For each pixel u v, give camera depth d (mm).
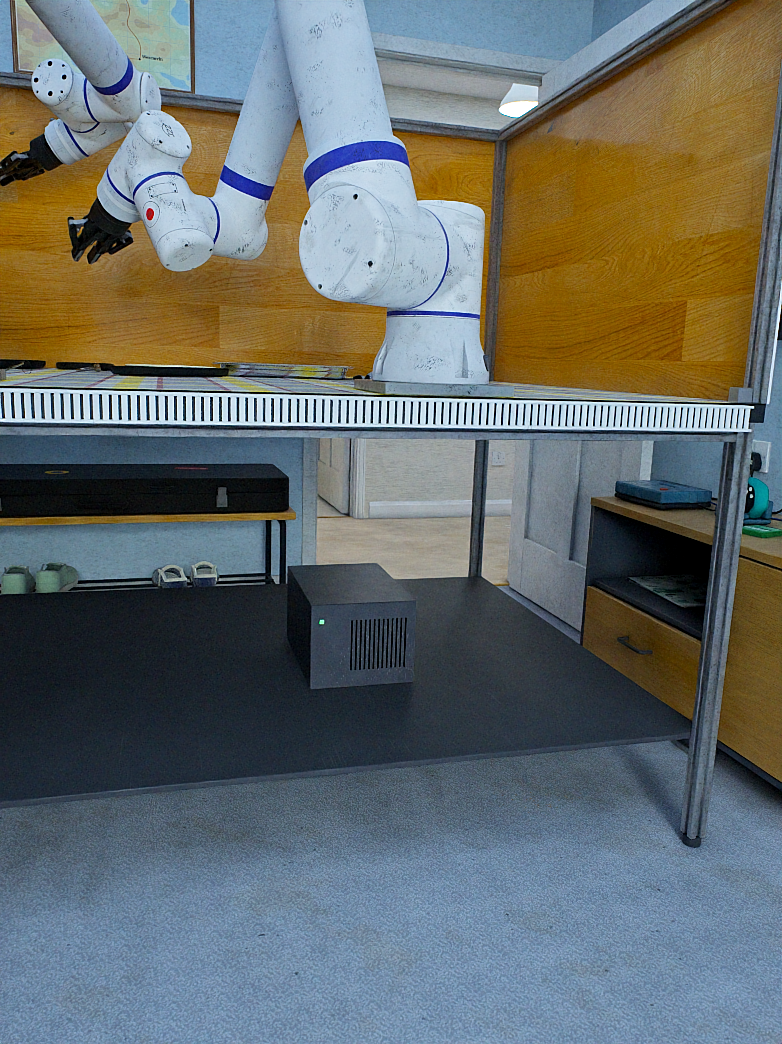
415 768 1916
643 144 1815
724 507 1520
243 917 1387
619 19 2942
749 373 1462
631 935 1376
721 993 1254
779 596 1692
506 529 4748
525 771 1920
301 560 3205
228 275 2408
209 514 2624
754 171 1480
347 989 1236
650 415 1372
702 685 1588
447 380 1319
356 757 1473
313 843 1606
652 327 1796
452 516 5080
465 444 5027
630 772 1933
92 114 1841
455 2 2960
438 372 1315
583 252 2081
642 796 1826
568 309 2164
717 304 1585
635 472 2574
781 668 1692
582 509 2919
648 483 2336
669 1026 1188
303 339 2502
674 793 1844
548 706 1724
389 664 1806
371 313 2542
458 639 2123
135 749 1474
